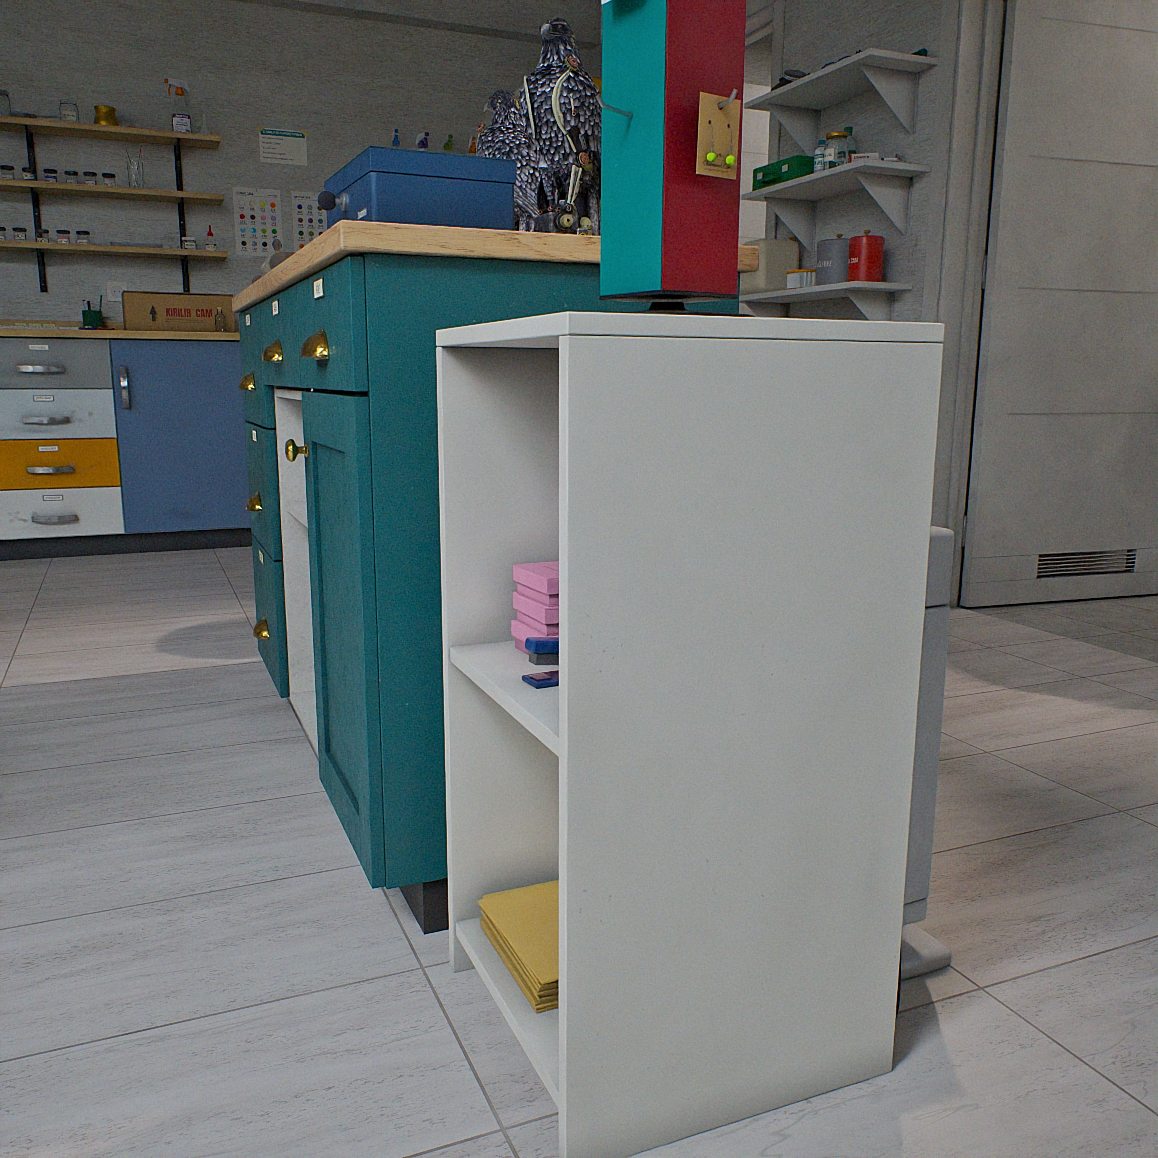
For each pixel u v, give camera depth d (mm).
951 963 1311
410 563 1263
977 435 3225
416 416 1233
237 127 4644
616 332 826
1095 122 3119
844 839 1018
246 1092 1069
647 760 910
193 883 1508
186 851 1609
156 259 4611
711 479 885
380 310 1194
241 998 1230
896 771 1029
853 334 915
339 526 1393
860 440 939
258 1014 1200
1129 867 1570
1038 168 3090
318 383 1417
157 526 4247
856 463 942
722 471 887
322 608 1564
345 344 1225
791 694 960
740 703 939
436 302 1218
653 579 880
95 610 3250
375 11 4679
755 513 908
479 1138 1006
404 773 1309
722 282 1019
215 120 4604
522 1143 1000
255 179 4712
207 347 4199
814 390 910
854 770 1007
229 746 2065
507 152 1605
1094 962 1314
